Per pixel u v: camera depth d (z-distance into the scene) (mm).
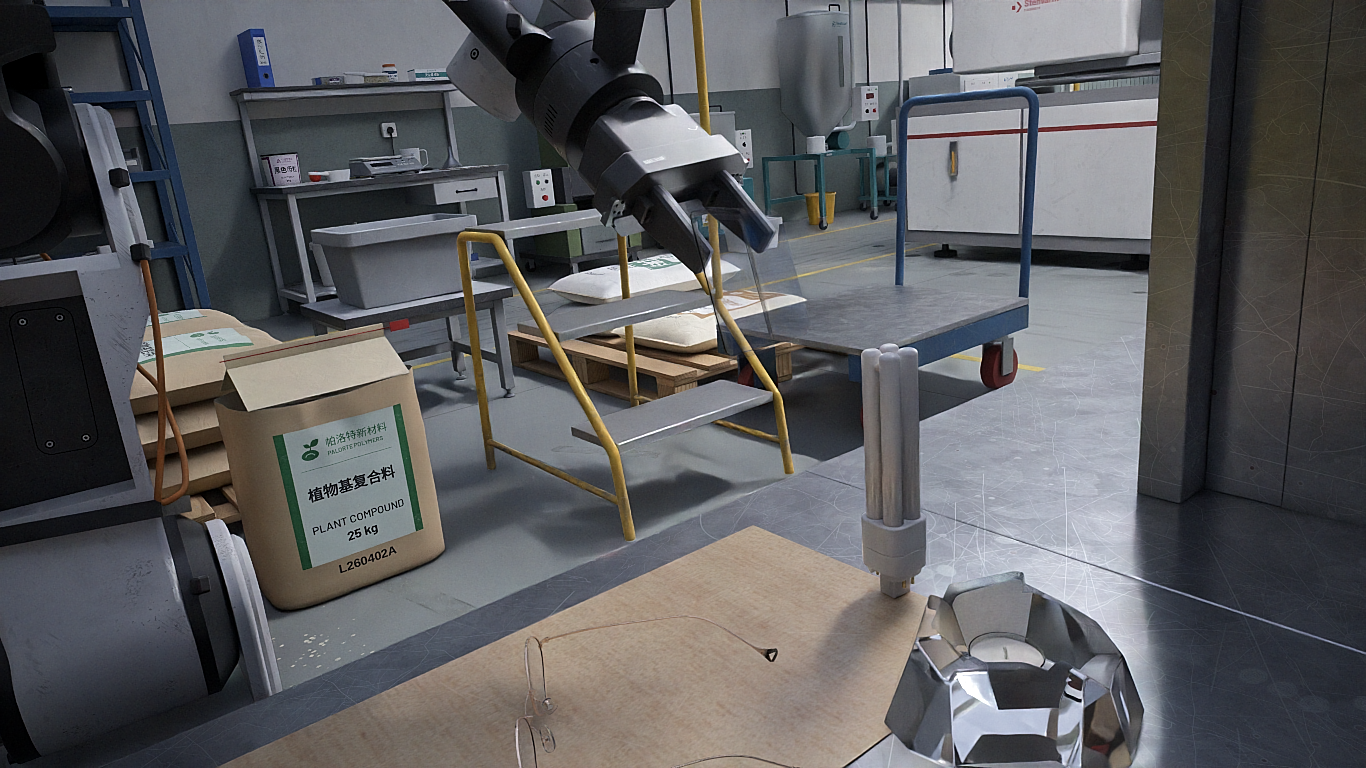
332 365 1954
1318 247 612
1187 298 648
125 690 610
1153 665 500
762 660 535
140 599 612
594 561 680
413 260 3143
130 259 633
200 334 2415
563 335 2176
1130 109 4492
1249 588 567
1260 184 630
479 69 674
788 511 737
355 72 5524
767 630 566
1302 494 656
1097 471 762
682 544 695
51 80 710
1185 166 629
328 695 540
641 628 581
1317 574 576
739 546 681
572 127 620
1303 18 589
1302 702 460
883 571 576
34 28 598
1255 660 497
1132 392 951
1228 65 618
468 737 489
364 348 2020
